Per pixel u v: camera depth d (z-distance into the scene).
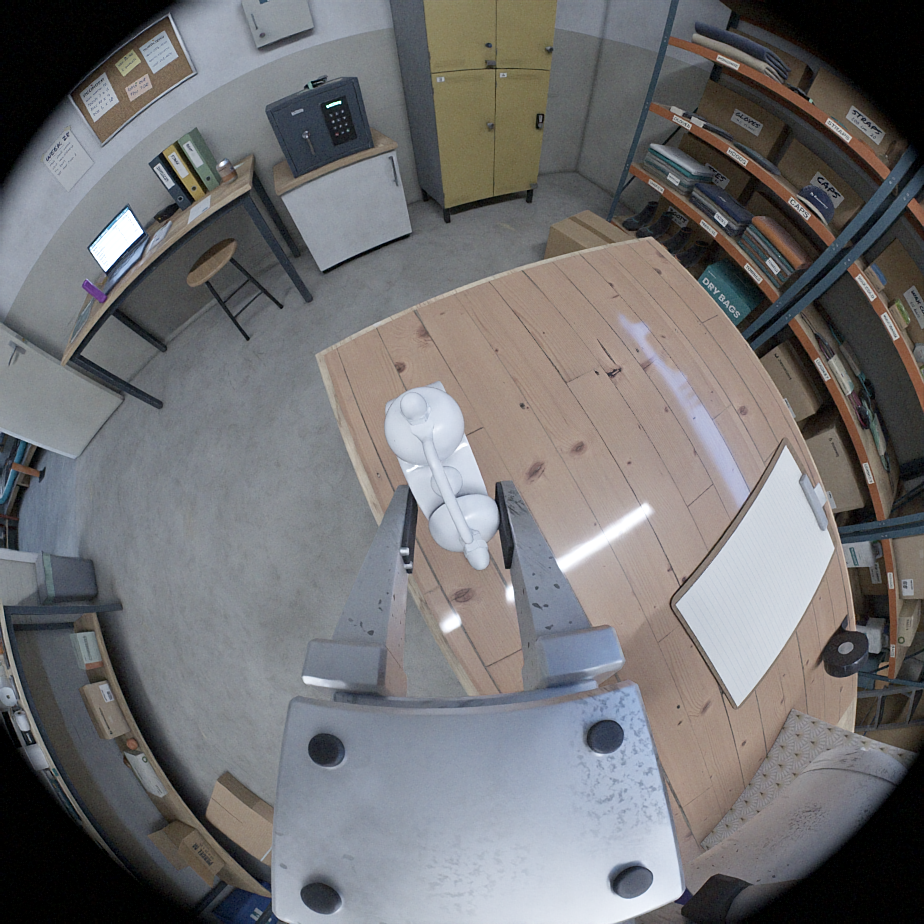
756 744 0.177
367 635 0.064
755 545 0.257
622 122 1.080
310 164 0.811
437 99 0.757
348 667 0.054
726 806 0.143
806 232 0.604
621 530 0.277
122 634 0.888
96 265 0.625
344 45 0.475
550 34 0.470
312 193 0.942
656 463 0.294
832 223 0.417
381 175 1.021
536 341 0.336
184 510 1.100
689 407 0.310
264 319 1.373
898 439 0.505
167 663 0.874
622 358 0.328
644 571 0.265
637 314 0.347
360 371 0.332
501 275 0.369
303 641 0.953
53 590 0.567
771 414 0.305
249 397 1.241
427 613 0.265
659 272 0.371
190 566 1.026
